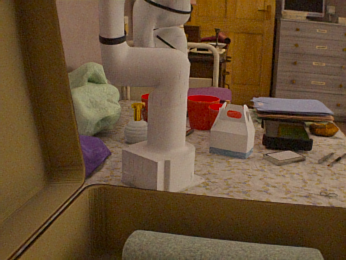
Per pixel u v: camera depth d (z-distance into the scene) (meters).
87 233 0.561
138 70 0.785
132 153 0.826
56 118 0.550
